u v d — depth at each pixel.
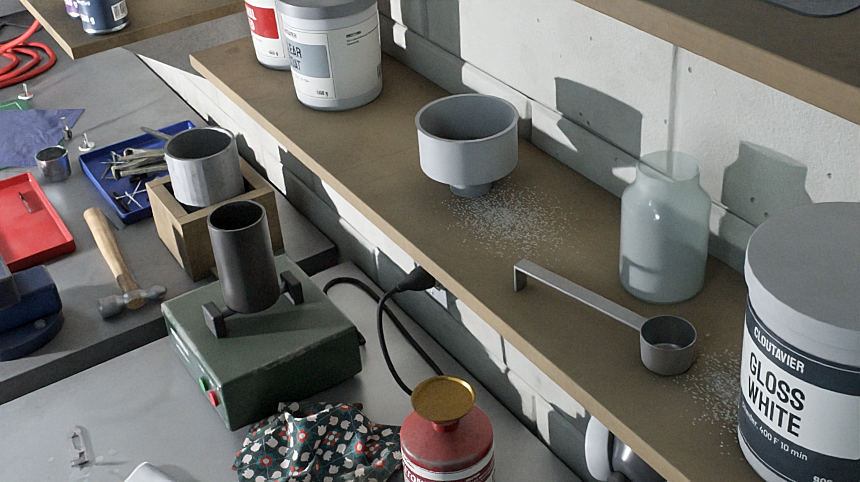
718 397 0.771
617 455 1.036
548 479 1.271
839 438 0.638
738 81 0.820
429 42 1.233
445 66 1.214
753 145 0.831
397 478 1.290
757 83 0.804
